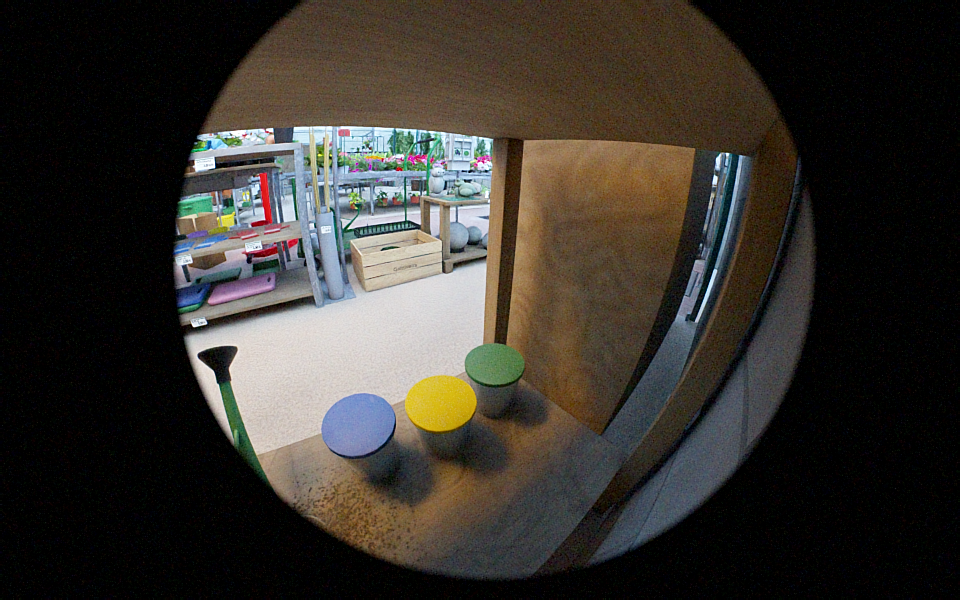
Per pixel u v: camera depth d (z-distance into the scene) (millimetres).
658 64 87
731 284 210
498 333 585
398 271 1482
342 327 1037
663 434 285
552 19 71
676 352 977
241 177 1175
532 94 173
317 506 239
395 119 277
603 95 150
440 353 966
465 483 334
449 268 1723
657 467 311
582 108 193
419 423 329
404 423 439
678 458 237
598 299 473
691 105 123
